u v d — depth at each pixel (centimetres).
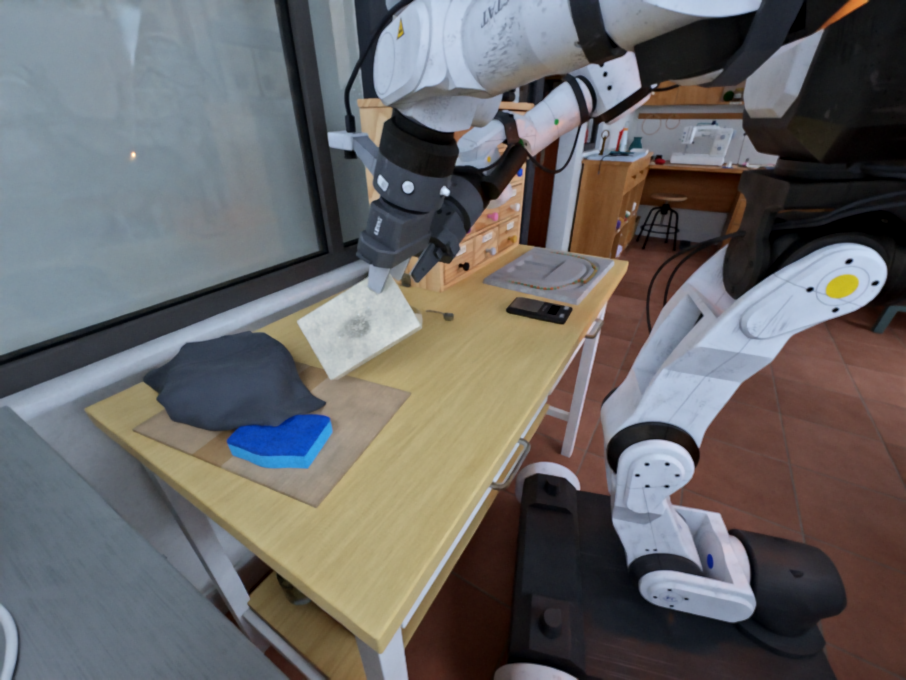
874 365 201.3
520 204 115.8
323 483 42.4
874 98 34.5
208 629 27.2
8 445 42.4
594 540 99.7
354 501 40.9
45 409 57.7
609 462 68.0
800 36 18.7
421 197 43.3
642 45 22.1
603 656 78.2
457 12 29.3
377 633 30.4
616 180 264.9
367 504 40.6
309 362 64.1
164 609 28.3
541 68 26.5
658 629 82.4
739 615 75.2
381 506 40.4
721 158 331.2
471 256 97.7
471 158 63.1
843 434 157.4
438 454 46.6
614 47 23.7
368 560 35.5
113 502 71.2
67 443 62.9
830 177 42.2
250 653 25.9
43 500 36.3
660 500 64.8
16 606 28.4
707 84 22.3
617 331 233.1
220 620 27.6
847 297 44.2
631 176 273.2
